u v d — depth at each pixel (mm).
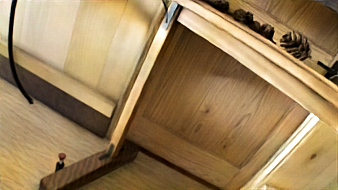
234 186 1500
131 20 1089
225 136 1360
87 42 1192
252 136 1320
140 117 1419
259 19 1028
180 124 1392
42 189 925
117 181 1217
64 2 1117
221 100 1266
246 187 1442
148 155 1495
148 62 906
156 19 1052
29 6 1168
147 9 1049
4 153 1015
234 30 546
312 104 613
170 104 1347
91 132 1425
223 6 603
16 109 1268
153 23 1064
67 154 1201
